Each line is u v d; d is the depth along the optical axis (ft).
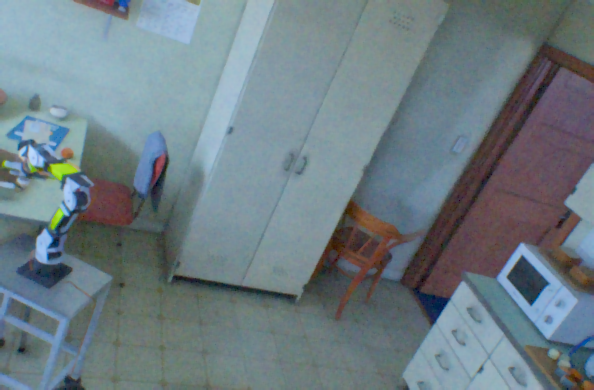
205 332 10.658
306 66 9.689
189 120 11.625
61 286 7.278
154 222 12.616
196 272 11.384
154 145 10.161
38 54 10.338
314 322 12.258
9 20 9.962
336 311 12.659
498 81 12.902
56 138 9.625
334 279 14.094
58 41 10.301
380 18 9.569
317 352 11.452
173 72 11.047
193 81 11.229
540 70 12.703
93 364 9.077
